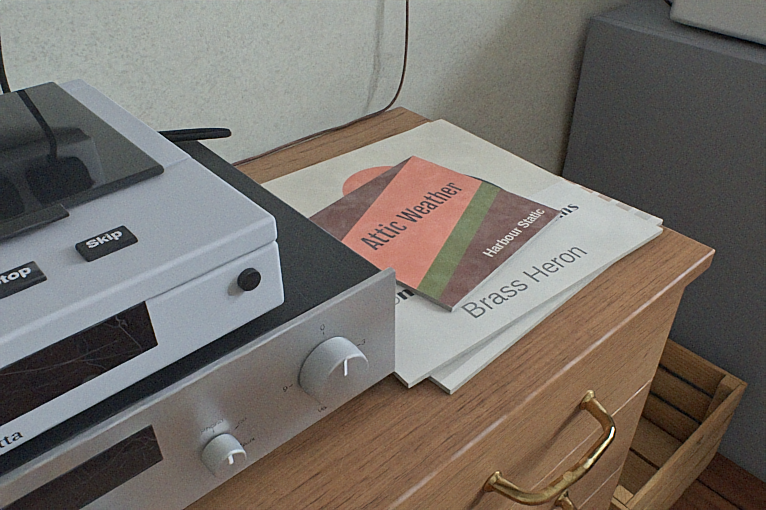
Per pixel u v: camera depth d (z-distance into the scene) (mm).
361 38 811
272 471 424
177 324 336
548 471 619
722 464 1222
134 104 657
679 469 1044
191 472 378
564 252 595
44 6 565
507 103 1073
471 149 756
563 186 689
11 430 298
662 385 1223
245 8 690
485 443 454
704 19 994
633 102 1084
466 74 972
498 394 474
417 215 637
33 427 305
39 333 285
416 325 519
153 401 335
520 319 530
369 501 406
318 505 404
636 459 1218
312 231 460
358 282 414
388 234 612
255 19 704
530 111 1127
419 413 461
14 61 569
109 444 327
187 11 650
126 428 330
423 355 493
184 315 336
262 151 789
